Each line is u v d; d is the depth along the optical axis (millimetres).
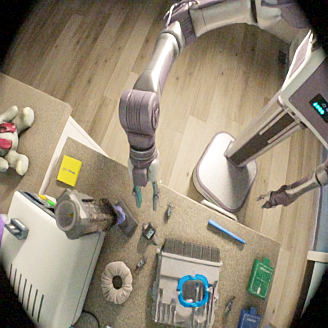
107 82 1690
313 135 1593
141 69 1722
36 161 584
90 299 503
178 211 563
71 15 1903
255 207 1446
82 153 602
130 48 1779
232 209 1187
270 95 1677
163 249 521
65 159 587
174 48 416
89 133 1577
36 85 1693
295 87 352
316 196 1463
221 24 394
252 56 1776
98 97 1655
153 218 558
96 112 1621
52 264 351
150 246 540
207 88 1681
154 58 372
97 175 586
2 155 536
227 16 368
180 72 1717
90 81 1694
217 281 482
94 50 1777
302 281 1304
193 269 482
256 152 962
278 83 1711
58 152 658
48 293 337
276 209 1441
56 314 329
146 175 370
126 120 317
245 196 1206
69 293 366
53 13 1927
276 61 1773
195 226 553
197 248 500
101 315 494
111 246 539
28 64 1758
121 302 482
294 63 393
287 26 1627
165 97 1657
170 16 427
